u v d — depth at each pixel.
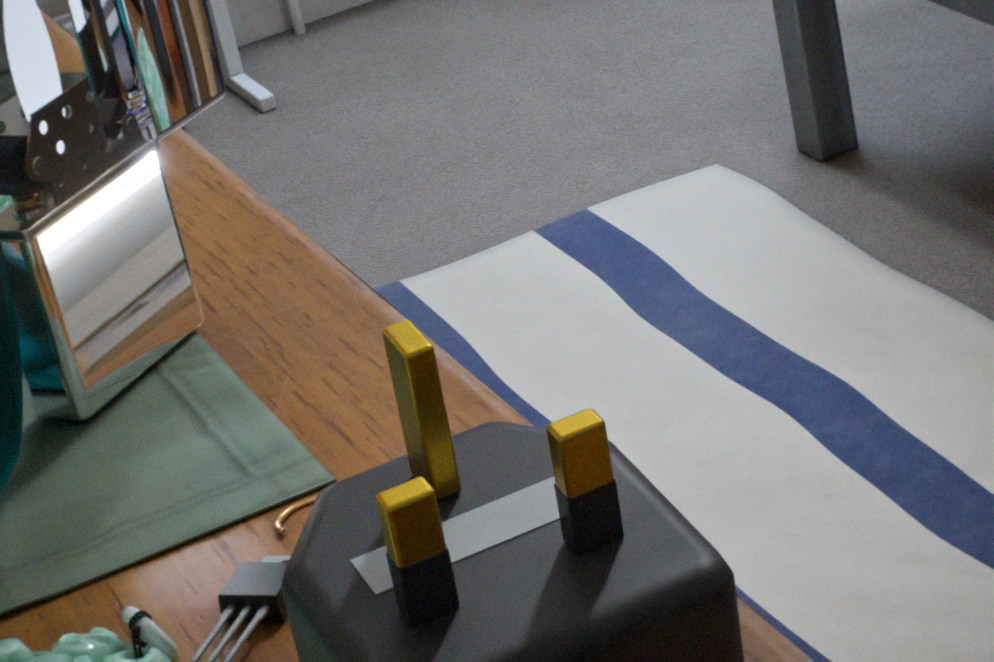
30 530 0.394
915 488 1.998
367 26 3.333
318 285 0.459
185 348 0.443
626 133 2.808
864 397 2.146
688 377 2.248
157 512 0.391
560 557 0.303
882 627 1.835
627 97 2.906
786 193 2.573
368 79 3.144
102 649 0.344
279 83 3.201
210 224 0.496
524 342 2.379
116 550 0.383
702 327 2.330
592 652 0.293
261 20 3.370
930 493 1.987
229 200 0.506
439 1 3.365
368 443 0.400
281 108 3.115
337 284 0.457
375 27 3.322
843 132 2.624
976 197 2.472
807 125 2.620
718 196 2.582
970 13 2.253
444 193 2.760
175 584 0.372
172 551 0.381
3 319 0.408
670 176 2.674
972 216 2.435
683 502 2.055
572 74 3.010
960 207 2.459
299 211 2.800
